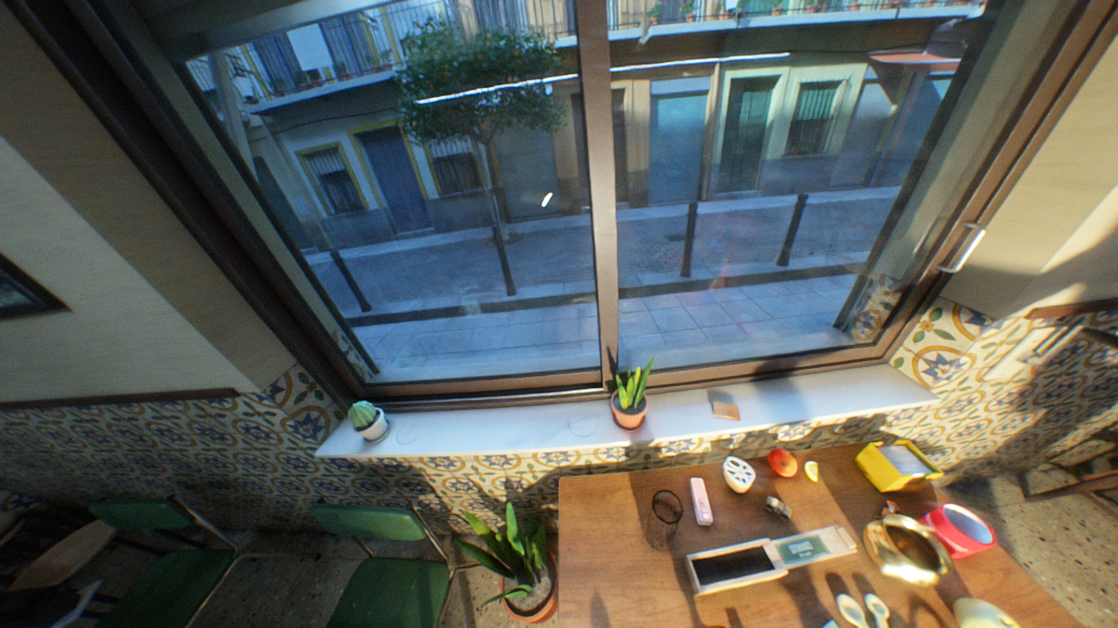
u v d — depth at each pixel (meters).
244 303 0.615
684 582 0.535
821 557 0.504
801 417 0.667
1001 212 0.505
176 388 0.628
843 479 0.654
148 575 0.815
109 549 1.212
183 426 0.729
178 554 0.874
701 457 0.815
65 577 0.823
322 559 1.156
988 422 0.782
